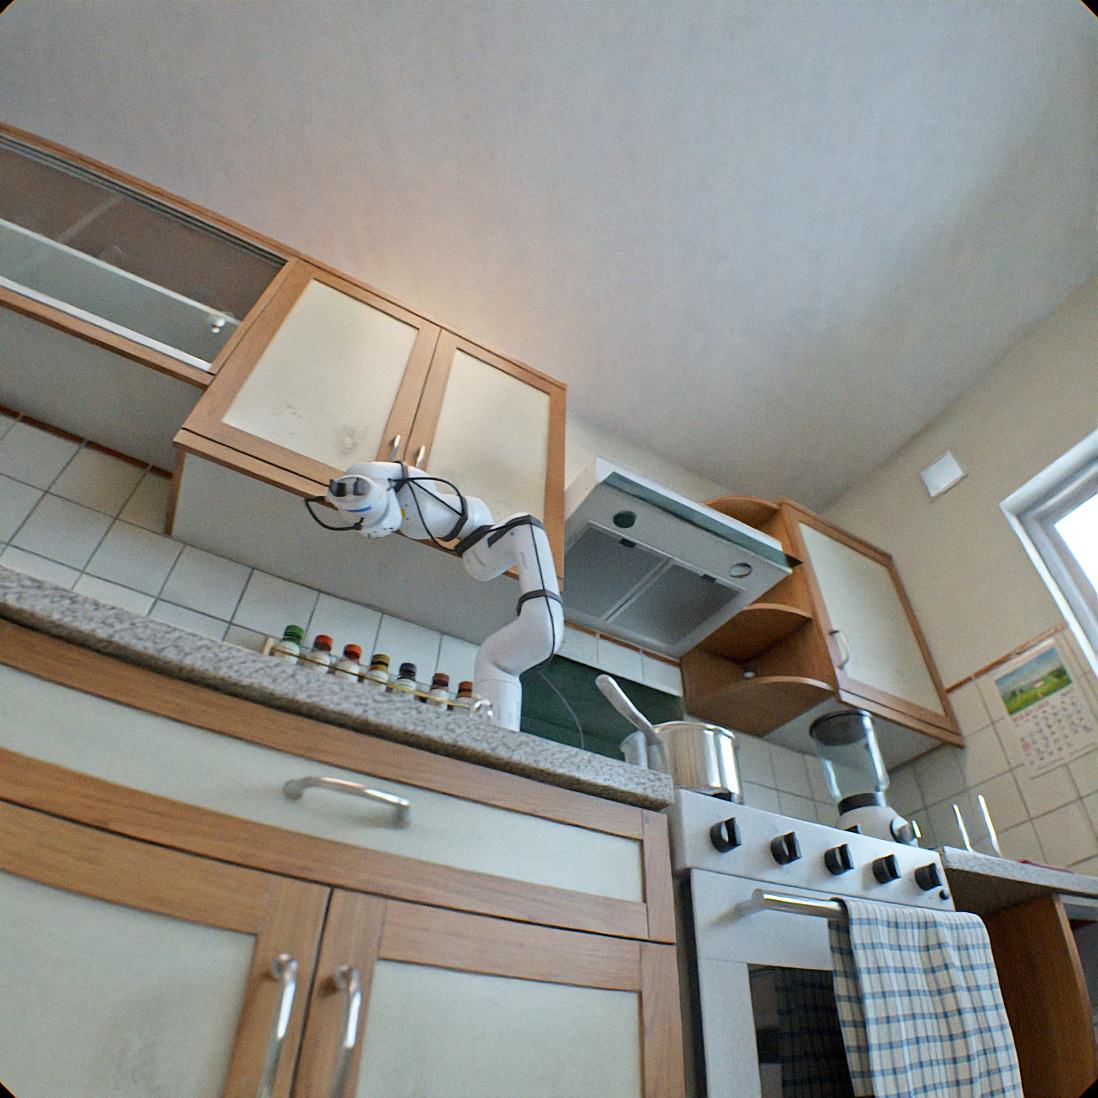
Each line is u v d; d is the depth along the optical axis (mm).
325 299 1586
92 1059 412
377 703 691
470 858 667
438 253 2056
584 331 2241
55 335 1182
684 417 2488
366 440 1362
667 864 774
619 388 2403
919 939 794
